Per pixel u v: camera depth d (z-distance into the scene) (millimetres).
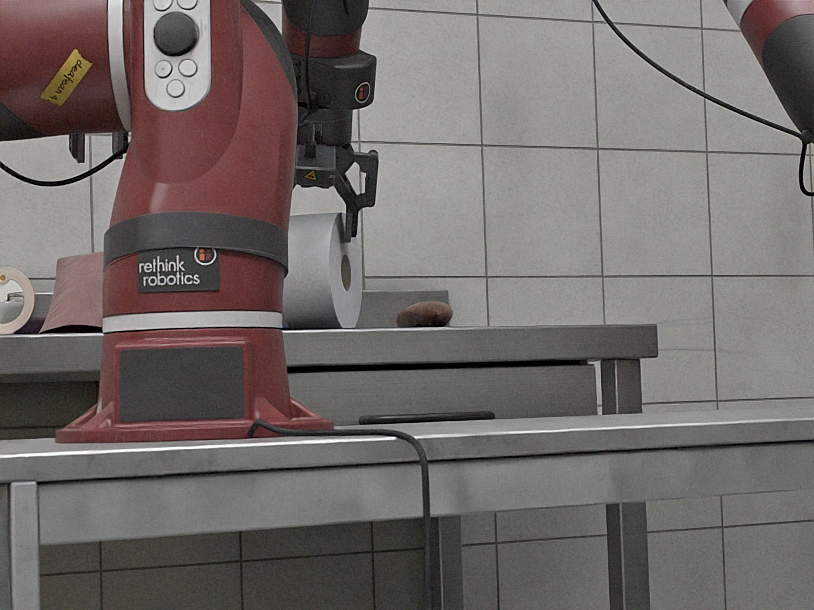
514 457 1189
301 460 1102
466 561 2590
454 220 2614
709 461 1263
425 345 1911
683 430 1251
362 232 2555
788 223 2849
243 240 1280
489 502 1170
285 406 1304
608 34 2736
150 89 1291
